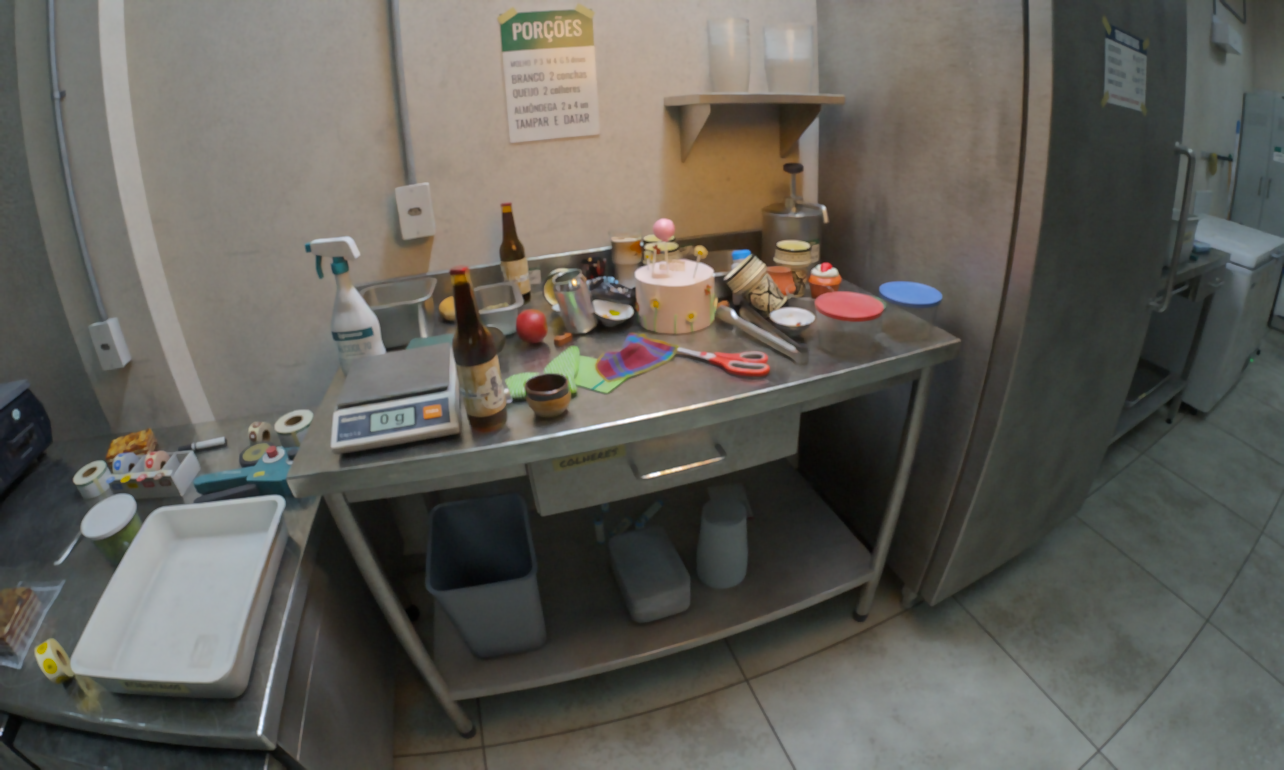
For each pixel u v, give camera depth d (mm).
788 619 1267
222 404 1108
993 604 1178
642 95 1185
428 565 914
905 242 1064
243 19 844
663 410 749
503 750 933
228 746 372
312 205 1041
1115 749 662
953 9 783
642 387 814
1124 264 866
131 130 815
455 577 1068
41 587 455
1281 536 952
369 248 1117
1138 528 1266
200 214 953
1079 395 964
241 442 937
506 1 1020
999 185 791
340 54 950
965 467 960
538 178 1183
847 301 896
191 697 395
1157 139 786
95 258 803
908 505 1149
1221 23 1800
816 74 1288
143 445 829
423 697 1049
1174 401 1696
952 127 868
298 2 876
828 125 1250
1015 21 666
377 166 1062
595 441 723
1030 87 680
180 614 506
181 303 996
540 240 1235
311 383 1172
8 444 639
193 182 923
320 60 940
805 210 1183
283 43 897
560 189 1207
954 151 878
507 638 958
